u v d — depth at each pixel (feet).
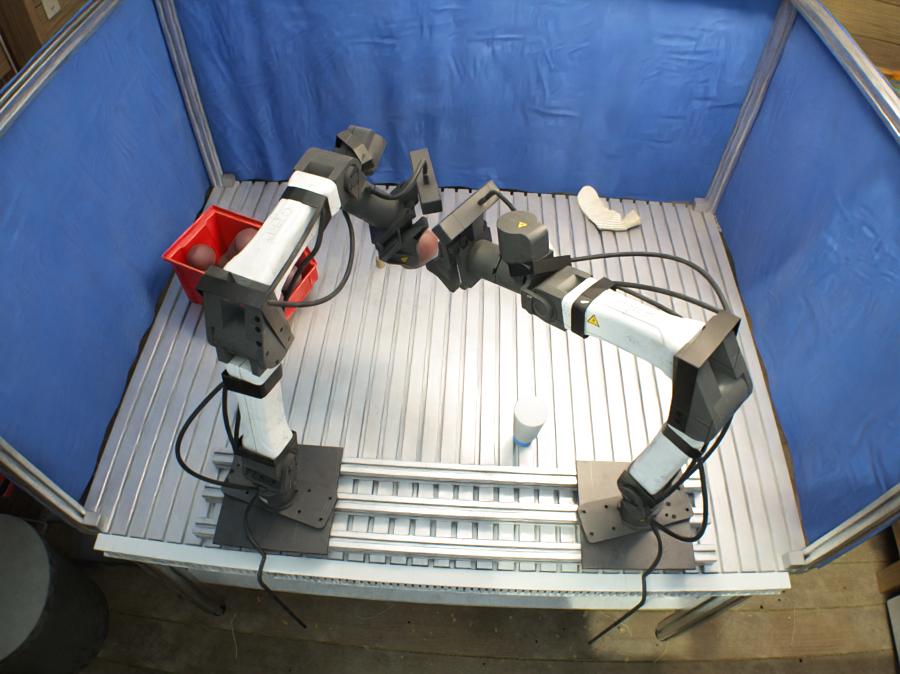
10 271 2.706
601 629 5.339
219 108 4.611
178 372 3.980
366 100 4.548
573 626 5.357
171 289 4.421
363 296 4.418
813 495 3.339
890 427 2.703
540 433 3.775
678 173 4.917
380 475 3.490
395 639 5.261
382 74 4.369
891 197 2.772
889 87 2.743
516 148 4.853
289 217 2.493
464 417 3.833
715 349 2.299
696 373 2.148
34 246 2.888
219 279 2.311
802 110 3.668
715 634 5.288
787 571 3.250
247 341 2.423
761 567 3.251
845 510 3.005
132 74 3.676
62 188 3.095
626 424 3.868
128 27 3.556
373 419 3.808
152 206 4.164
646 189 5.065
